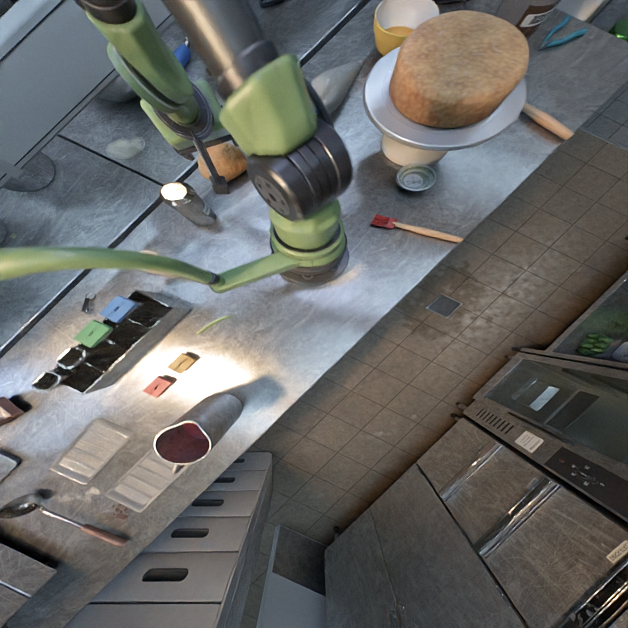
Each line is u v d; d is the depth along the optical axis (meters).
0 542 0.460
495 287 1.357
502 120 0.350
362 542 1.087
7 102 0.253
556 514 0.683
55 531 0.460
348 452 1.355
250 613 1.353
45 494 0.460
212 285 0.292
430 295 1.358
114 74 0.297
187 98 0.195
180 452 0.349
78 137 0.464
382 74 0.351
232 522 0.885
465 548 0.781
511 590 0.635
